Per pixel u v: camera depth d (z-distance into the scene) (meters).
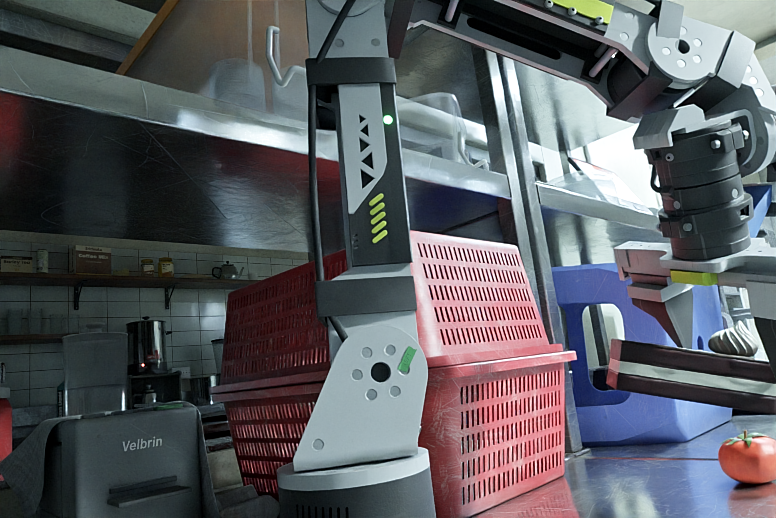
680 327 0.481
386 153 0.355
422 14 0.447
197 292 3.851
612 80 0.443
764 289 0.382
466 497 0.541
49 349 3.162
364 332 0.328
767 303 0.384
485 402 0.573
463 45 1.141
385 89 0.365
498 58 0.945
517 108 0.927
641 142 0.419
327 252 1.054
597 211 1.044
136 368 3.216
